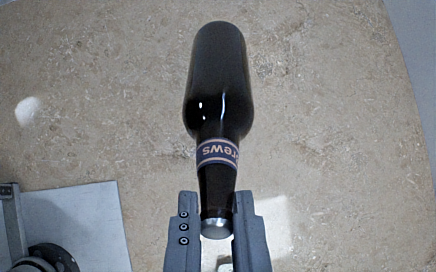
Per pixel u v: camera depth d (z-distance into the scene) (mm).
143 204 695
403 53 819
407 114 792
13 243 557
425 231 738
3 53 726
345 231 722
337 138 761
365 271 707
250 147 738
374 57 813
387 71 809
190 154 724
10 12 748
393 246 724
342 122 769
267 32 795
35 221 652
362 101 785
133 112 729
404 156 770
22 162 684
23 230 580
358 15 834
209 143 206
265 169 732
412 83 805
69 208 666
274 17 805
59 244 649
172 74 753
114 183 686
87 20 761
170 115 736
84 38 752
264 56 782
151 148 719
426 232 738
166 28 774
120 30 763
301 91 774
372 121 778
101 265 650
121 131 719
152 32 769
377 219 733
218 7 796
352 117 774
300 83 777
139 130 723
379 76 804
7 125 695
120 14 771
